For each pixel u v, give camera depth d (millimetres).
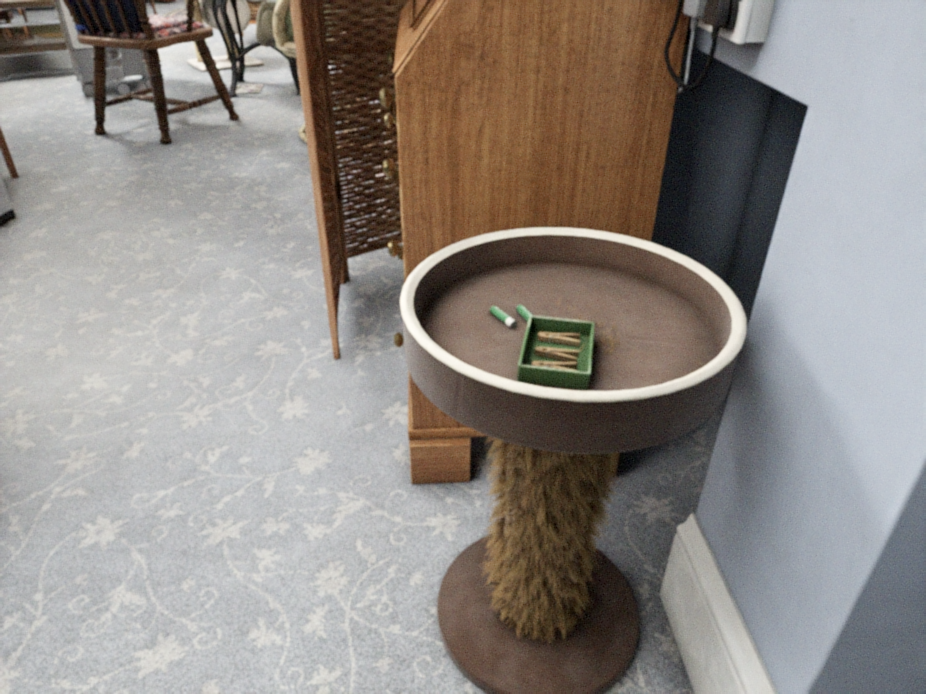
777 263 755
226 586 1128
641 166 1023
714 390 672
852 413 629
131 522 1244
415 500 1290
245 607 1094
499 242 913
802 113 1263
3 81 4289
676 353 761
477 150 995
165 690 979
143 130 3375
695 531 992
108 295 1960
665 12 907
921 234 536
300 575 1146
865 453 612
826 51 653
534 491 861
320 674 999
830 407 664
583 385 700
